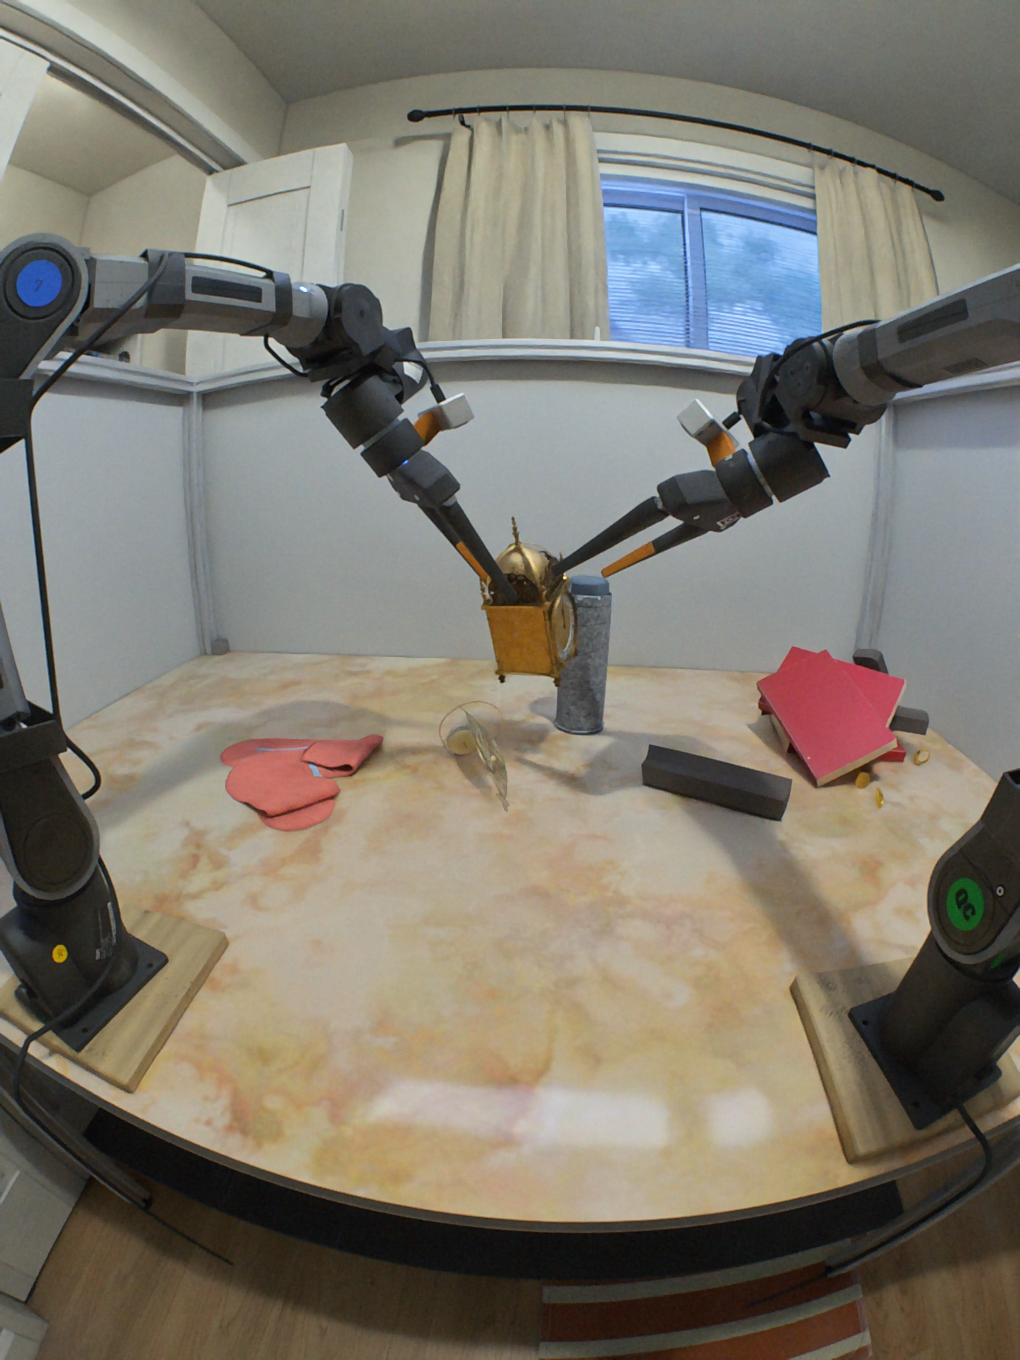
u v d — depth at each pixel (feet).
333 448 2.916
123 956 0.864
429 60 2.521
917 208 2.382
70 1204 1.440
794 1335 0.968
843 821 1.564
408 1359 1.144
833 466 2.623
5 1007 0.695
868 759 1.730
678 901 1.285
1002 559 1.653
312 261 2.973
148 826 1.506
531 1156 0.666
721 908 1.245
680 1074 0.805
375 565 3.125
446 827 1.622
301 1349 1.090
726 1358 0.962
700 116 2.688
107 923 0.833
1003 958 0.544
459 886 1.363
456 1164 0.650
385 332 1.354
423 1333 1.326
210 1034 0.845
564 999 1.008
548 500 2.903
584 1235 1.550
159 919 1.080
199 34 1.413
